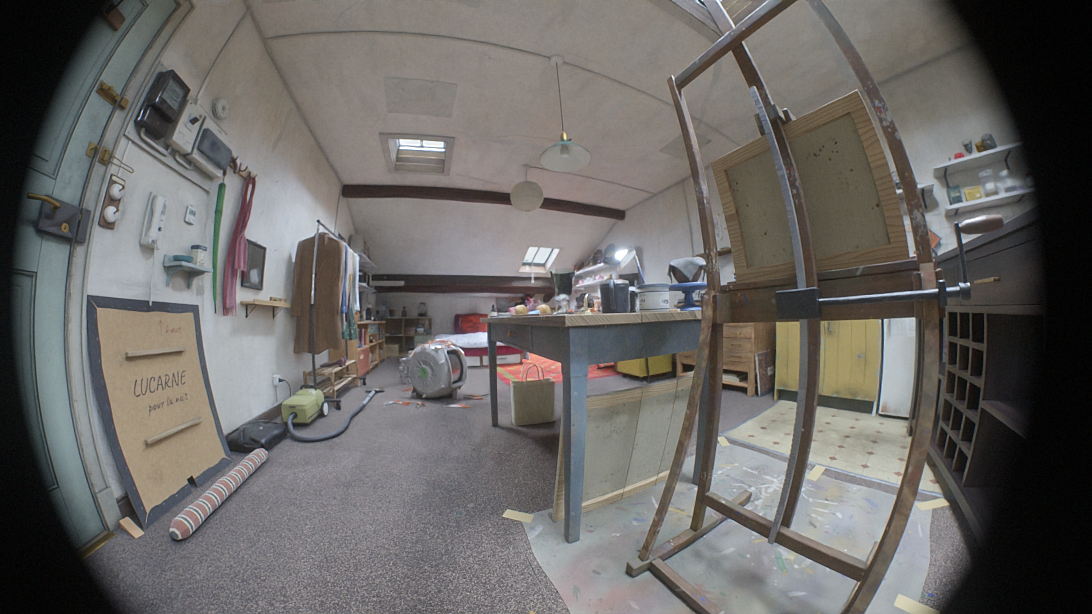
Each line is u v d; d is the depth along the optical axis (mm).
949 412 338
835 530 411
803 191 466
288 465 969
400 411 2011
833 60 903
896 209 263
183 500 457
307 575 430
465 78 1664
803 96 1345
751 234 630
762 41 1029
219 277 1015
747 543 530
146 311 519
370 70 1426
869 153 287
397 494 938
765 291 564
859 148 311
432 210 3784
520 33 1295
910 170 193
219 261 1008
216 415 831
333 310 1998
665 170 3001
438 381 2302
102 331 304
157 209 518
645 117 2085
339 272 2043
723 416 1590
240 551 402
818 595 255
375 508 821
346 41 1131
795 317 409
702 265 1003
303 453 1119
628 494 928
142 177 432
